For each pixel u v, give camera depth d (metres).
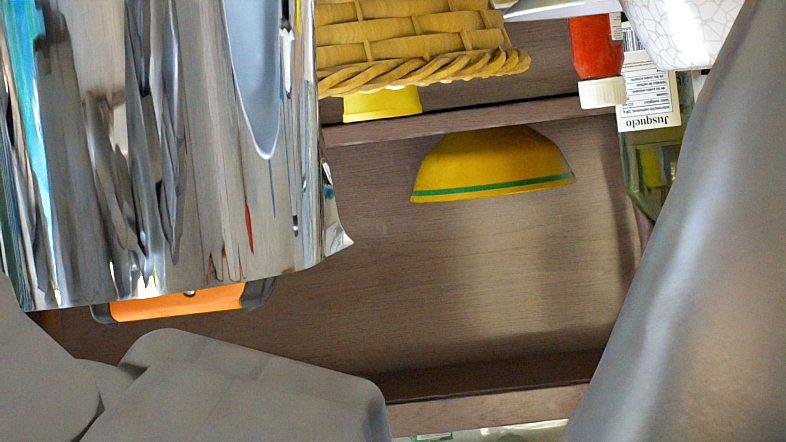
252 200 0.367
